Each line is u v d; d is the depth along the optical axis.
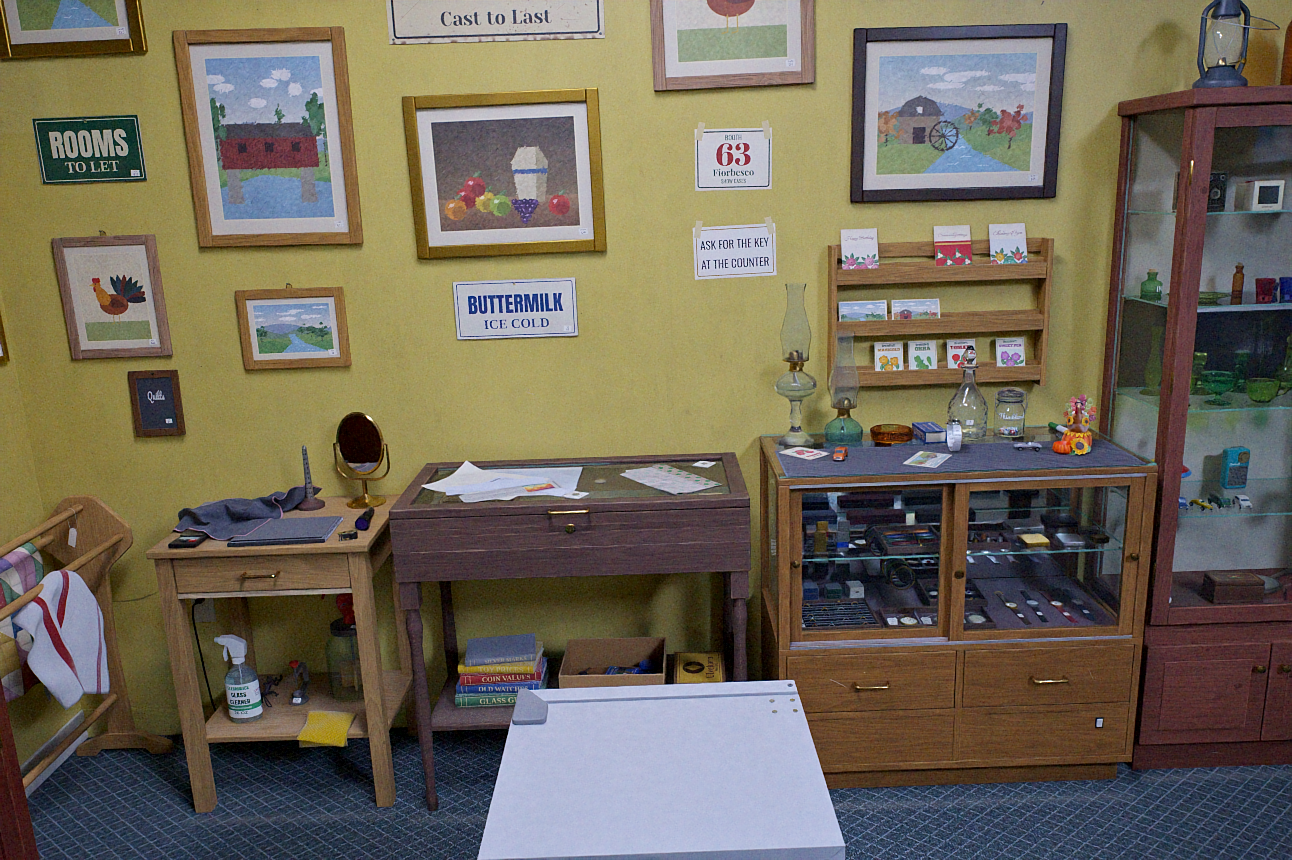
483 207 2.879
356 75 2.798
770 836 1.323
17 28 2.757
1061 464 2.614
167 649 3.218
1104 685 2.745
